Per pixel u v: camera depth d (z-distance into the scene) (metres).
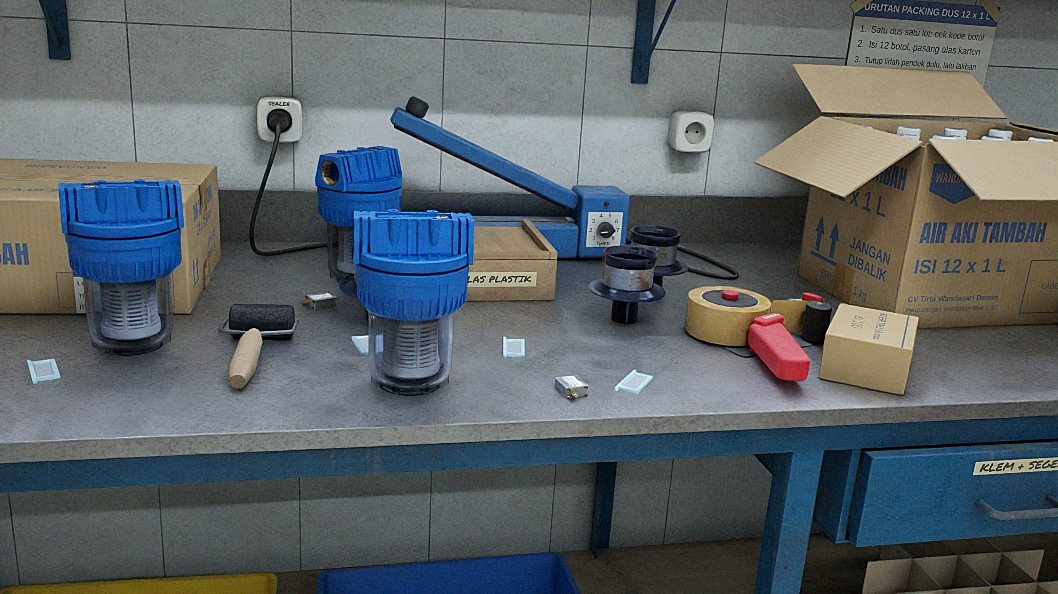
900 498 1.132
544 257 1.362
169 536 1.749
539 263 1.363
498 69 1.610
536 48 1.613
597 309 1.360
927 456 1.121
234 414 0.966
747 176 1.771
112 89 1.491
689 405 1.055
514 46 1.604
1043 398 1.137
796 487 1.114
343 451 0.974
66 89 1.477
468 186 1.663
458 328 1.250
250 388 1.029
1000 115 1.606
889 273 1.354
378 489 1.811
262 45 1.518
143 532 1.735
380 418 0.977
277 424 0.950
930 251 1.326
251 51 1.517
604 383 1.101
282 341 1.168
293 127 1.526
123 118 1.507
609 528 1.922
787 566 1.148
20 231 1.169
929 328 1.367
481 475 1.849
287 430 0.939
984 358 1.260
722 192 1.770
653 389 1.093
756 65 1.707
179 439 0.916
